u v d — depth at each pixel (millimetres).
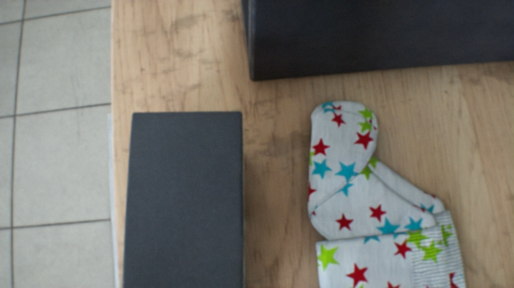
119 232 347
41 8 1419
